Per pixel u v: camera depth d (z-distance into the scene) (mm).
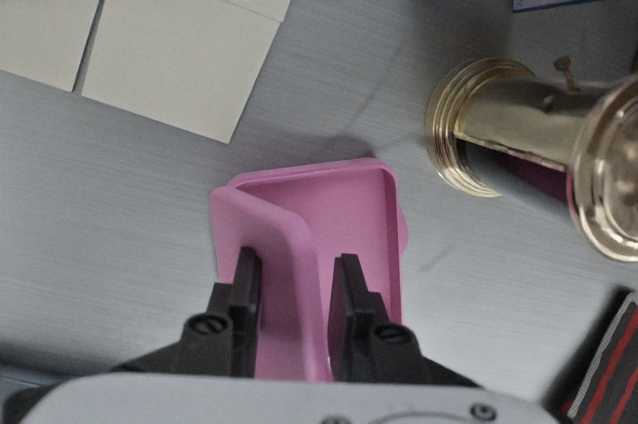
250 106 204
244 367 128
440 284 241
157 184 204
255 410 83
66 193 197
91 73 187
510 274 247
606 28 226
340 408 86
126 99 192
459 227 235
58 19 179
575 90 148
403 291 238
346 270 153
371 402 89
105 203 202
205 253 215
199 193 208
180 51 191
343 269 157
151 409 81
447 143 209
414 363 116
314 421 82
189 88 195
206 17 190
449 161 213
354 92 211
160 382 89
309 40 202
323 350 147
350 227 222
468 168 206
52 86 187
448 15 210
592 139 127
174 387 88
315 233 220
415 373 112
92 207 201
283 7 195
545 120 151
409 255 234
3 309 203
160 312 217
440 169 218
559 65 156
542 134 150
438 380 119
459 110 206
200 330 120
